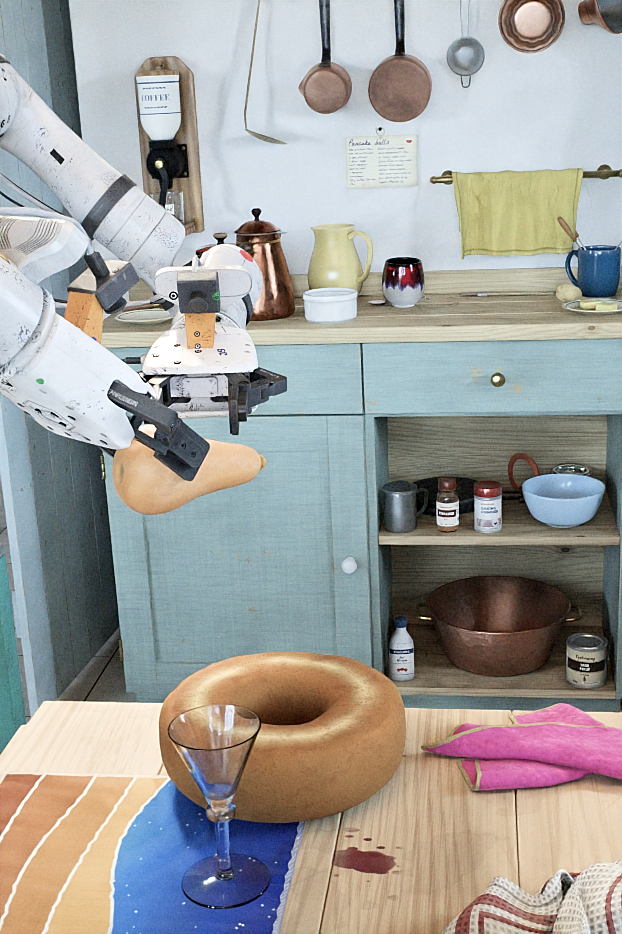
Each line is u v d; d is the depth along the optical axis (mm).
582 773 1056
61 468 2818
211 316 1129
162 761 1120
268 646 2619
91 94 2663
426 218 2651
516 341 2355
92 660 3038
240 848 986
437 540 2517
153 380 1085
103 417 835
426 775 1078
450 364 2384
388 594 2797
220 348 1125
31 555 2677
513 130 2577
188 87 2614
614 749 1062
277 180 2667
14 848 1000
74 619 2907
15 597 2679
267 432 2471
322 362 2415
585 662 2562
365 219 2668
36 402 843
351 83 2576
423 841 986
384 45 2558
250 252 2453
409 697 2665
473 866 952
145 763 1118
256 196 2682
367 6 2540
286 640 2609
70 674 2892
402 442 2794
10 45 2532
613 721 1152
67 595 2866
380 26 2548
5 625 1660
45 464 2736
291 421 2458
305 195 2669
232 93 2625
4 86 1247
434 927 886
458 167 2612
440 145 2603
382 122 2604
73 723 1194
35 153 1310
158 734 1167
